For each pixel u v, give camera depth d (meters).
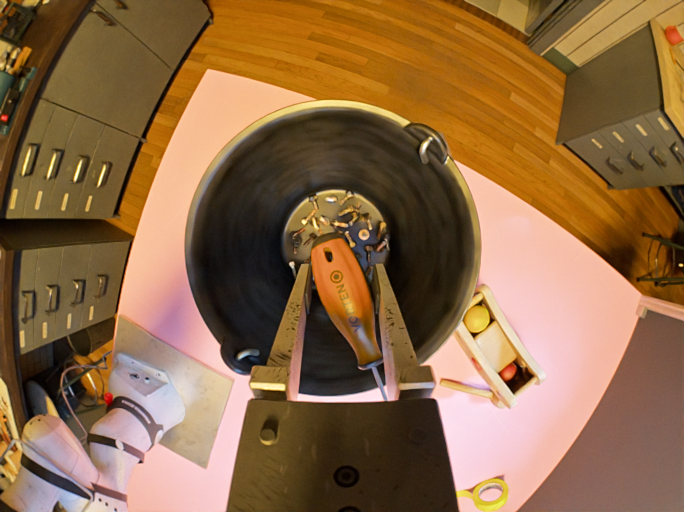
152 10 0.782
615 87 0.790
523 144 1.307
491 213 0.545
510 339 0.456
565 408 0.594
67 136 0.757
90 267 1.023
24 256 0.613
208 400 0.580
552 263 0.554
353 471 0.083
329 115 0.285
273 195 0.438
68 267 0.875
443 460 0.084
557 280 0.558
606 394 0.578
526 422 0.596
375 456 0.088
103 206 1.168
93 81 0.743
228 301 0.338
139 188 1.347
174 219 0.552
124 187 1.346
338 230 0.529
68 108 0.692
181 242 0.556
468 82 1.277
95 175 1.025
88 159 0.937
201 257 0.303
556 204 1.337
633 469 0.347
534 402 0.590
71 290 0.925
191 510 0.643
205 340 0.577
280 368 0.121
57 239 0.823
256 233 0.441
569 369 0.581
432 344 0.305
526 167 1.320
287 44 1.264
